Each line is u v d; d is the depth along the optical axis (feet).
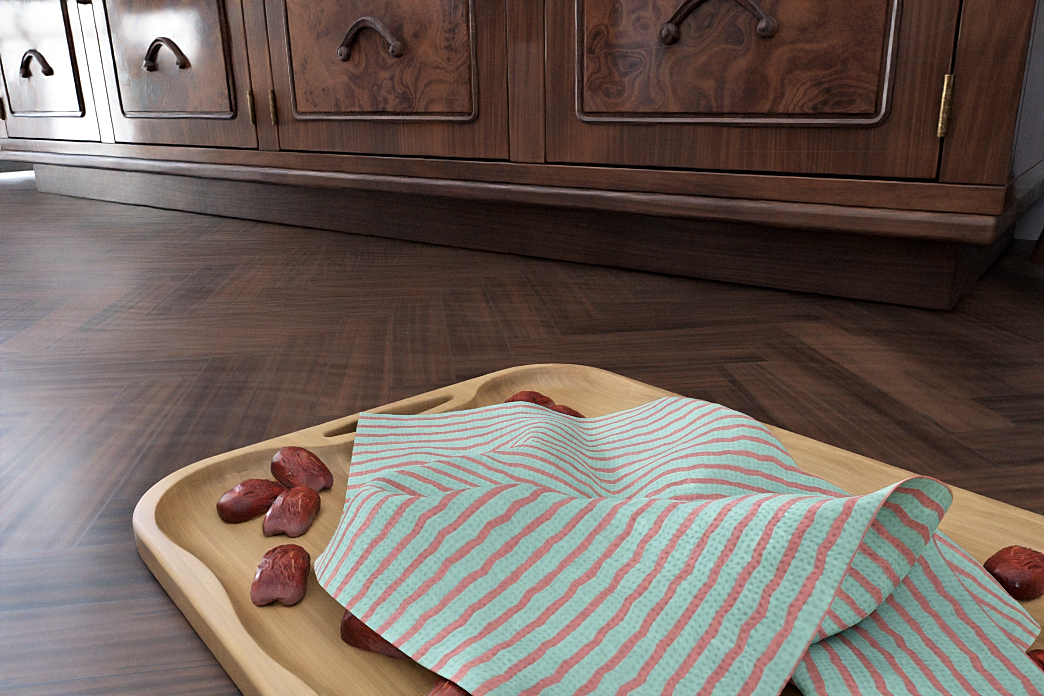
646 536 0.994
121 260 3.565
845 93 2.382
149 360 2.217
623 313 2.577
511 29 3.042
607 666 0.890
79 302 2.855
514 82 3.096
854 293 2.671
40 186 6.122
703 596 0.923
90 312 2.720
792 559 0.897
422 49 3.312
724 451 1.298
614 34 2.779
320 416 1.811
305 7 3.663
